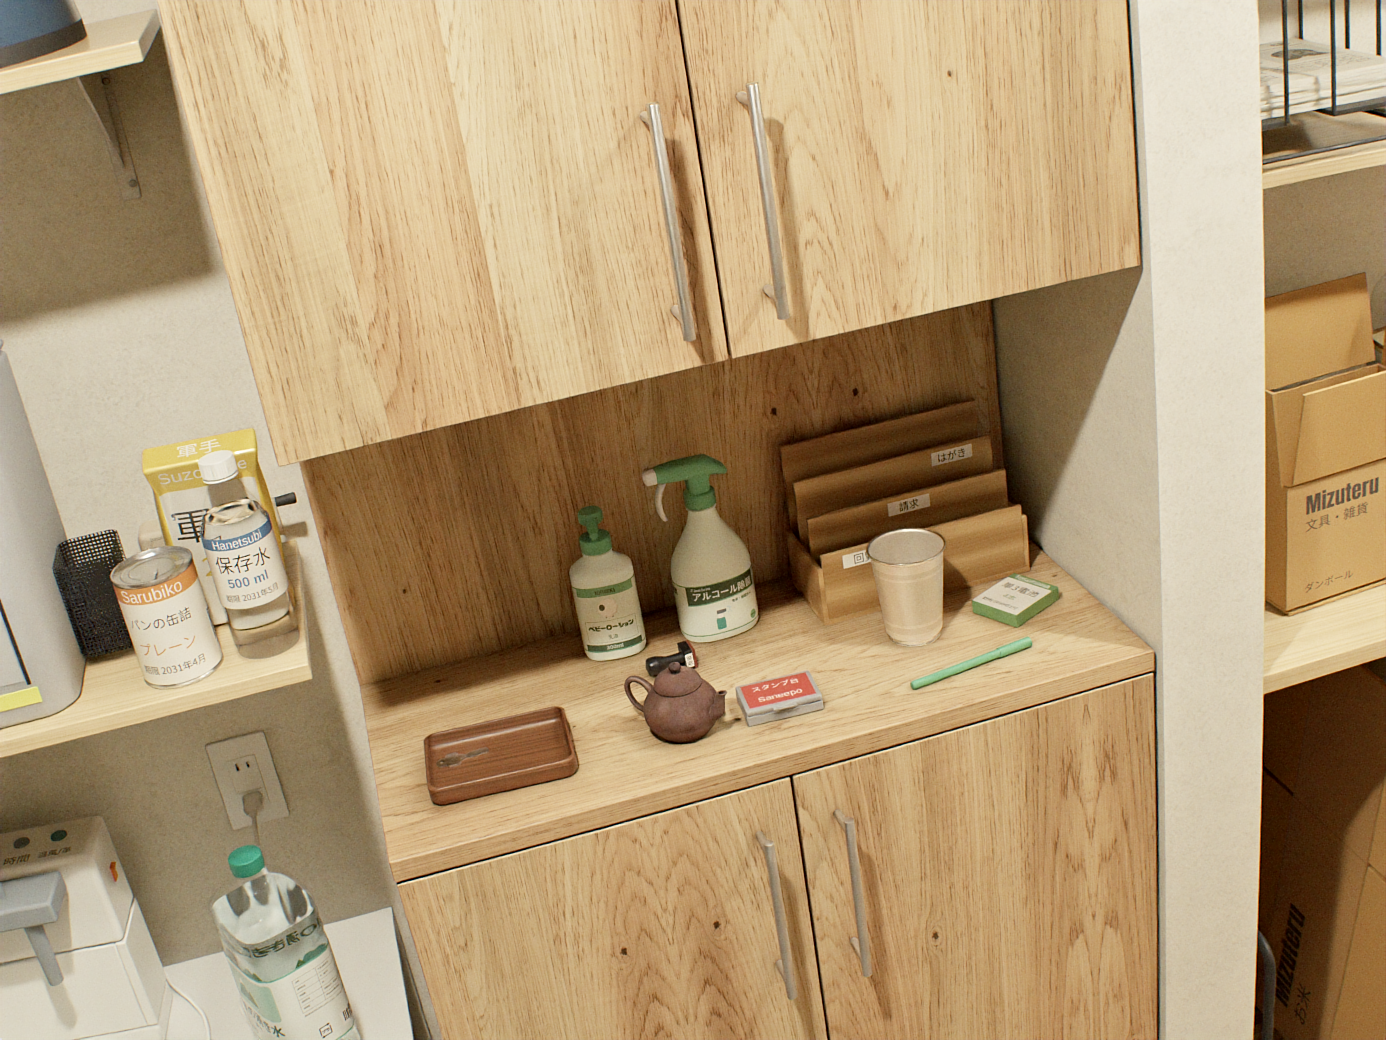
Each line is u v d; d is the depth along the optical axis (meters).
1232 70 1.419
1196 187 1.455
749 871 1.635
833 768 1.612
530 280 1.346
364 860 1.954
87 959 1.737
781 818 1.620
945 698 1.637
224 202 1.260
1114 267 1.475
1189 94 1.418
